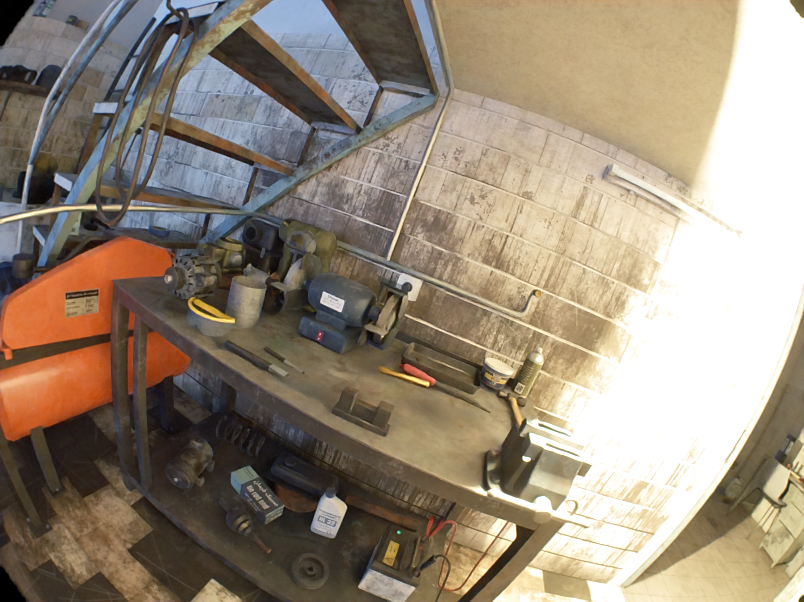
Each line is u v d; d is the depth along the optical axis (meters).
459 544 1.309
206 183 1.357
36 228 0.649
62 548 0.462
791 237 0.670
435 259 1.161
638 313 1.014
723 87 0.404
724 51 0.314
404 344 1.169
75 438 0.887
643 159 0.927
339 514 0.977
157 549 0.724
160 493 0.846
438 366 1.067
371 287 1.229
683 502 1.032
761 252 0.839
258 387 0.596
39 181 0.898
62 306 0.629
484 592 0.552
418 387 0.862
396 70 0.952
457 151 1.088
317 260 0.955
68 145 1.374
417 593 0.887
